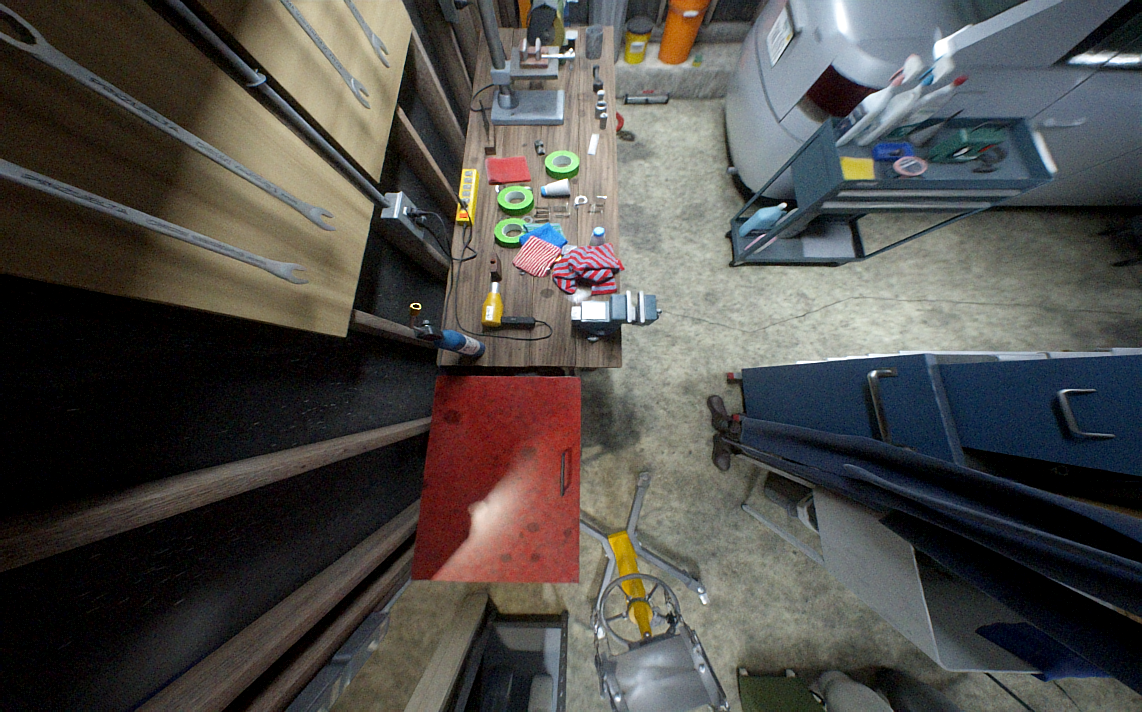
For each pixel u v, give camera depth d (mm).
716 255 1920
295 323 431
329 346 597
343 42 512
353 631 576
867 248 1918
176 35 300
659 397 1698
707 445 1630
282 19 407
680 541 1516
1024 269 1867
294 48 424
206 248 301
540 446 791
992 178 1094
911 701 1230
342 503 634
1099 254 1886
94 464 306
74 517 254
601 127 1054
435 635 1430
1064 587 478
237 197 356
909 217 1971
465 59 1282
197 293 319
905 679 1313
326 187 481
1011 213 1968
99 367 309
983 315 1795
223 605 422
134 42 272
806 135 1345
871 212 1247
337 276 506
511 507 755
